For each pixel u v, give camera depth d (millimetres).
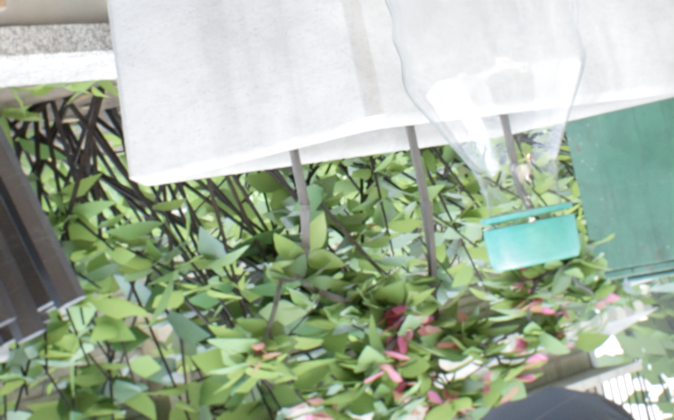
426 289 2842
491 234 657
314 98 2404
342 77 2379
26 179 400
